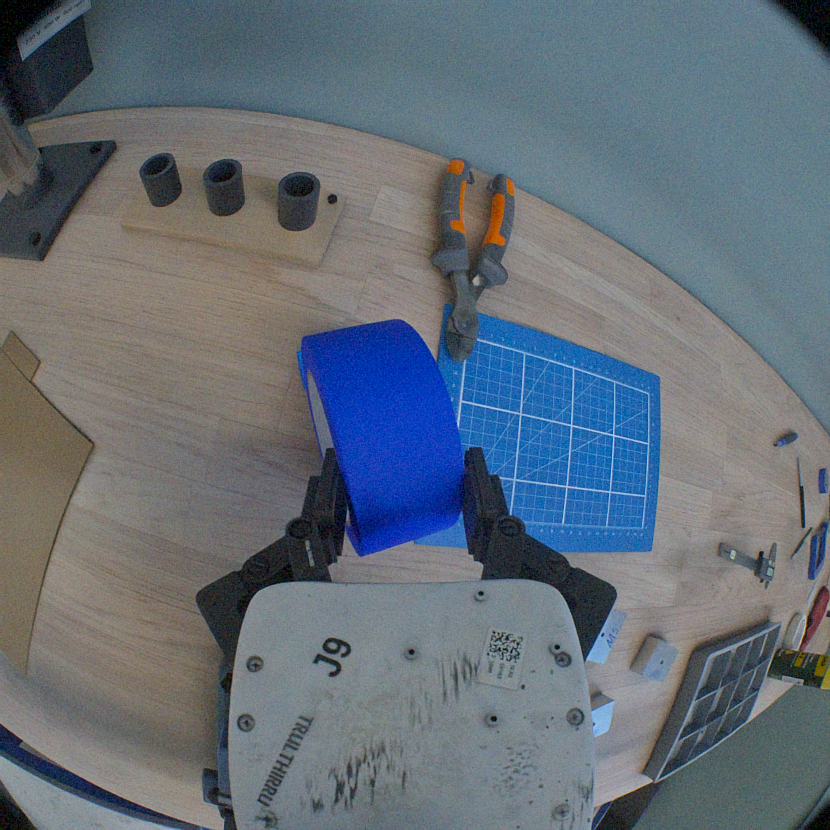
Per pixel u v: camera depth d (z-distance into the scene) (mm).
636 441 333
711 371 397
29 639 158
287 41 197
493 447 289
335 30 188
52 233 197
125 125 231
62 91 112
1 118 72
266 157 271
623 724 300
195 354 240
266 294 259
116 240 226
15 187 146
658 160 250
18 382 187
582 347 327
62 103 185
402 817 53
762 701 415
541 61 194
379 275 285
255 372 251
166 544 218
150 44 159
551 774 61
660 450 347
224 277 251
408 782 61
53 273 205
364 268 282
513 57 197
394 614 102
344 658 89
